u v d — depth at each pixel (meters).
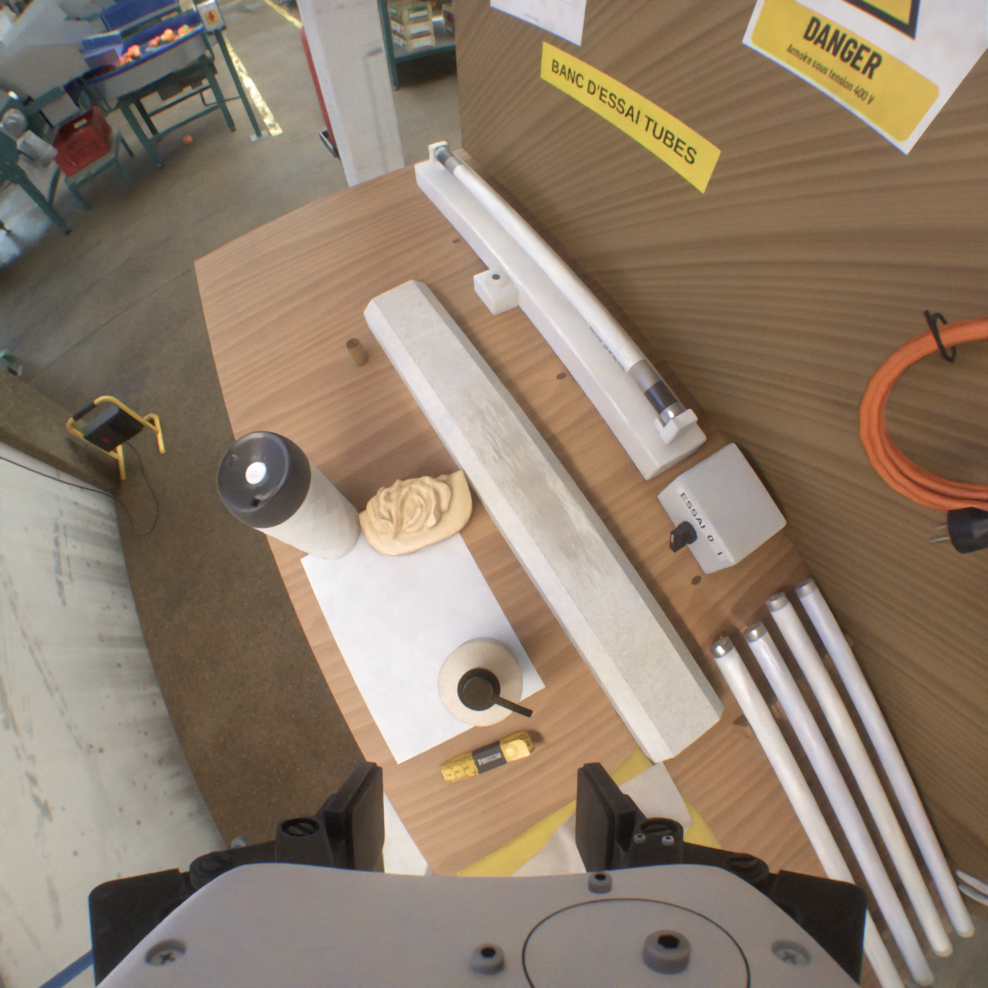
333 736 1.196
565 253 0.623
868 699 0.382
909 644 0.343
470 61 0.524
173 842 0.884
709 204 0.353
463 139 0.698
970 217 0.161
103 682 0.985
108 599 1.178
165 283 1.794
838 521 0.393
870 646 0.402
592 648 0.414
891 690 0.384
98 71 1.620
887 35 0.140
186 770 1.118
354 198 0.678
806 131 0.226
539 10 0.352
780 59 0.204
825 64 0.181
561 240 0.625
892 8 0.128
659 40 0.273
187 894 0.058
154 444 1.506
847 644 0.405
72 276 1.890
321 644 0.452
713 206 0.350
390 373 0.555
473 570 0.477
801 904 0.055
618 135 0.396
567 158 0.494
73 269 1.911
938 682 0.314
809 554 0.457
